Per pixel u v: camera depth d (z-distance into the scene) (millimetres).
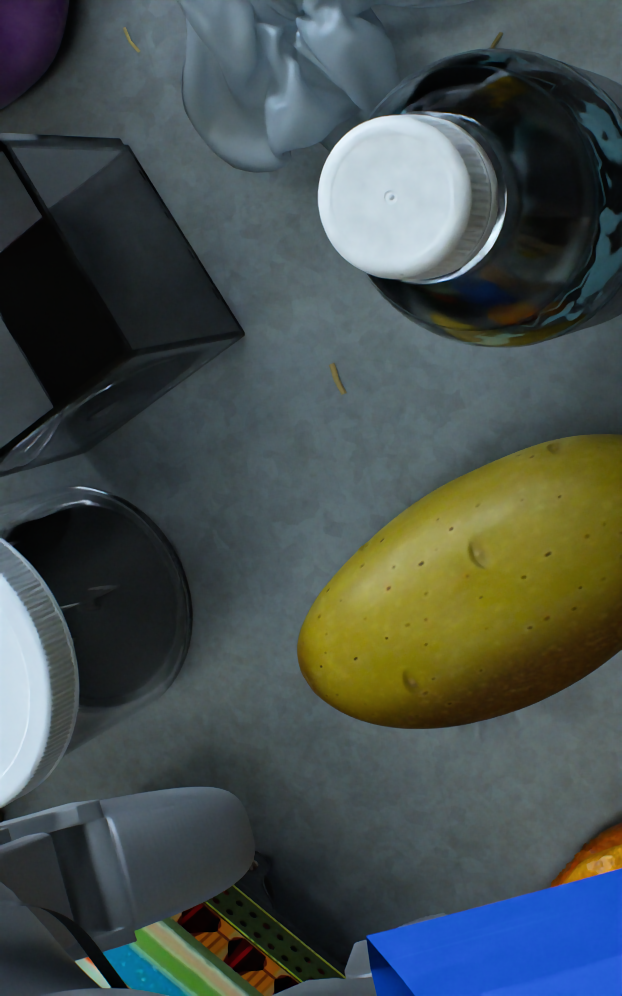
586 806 507
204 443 538
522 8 474
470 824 524
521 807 516
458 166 281
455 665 457
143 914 278
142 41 523
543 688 462
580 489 440
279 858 553
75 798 582
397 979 151
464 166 282
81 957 270
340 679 476
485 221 291
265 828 554
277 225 516
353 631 469
